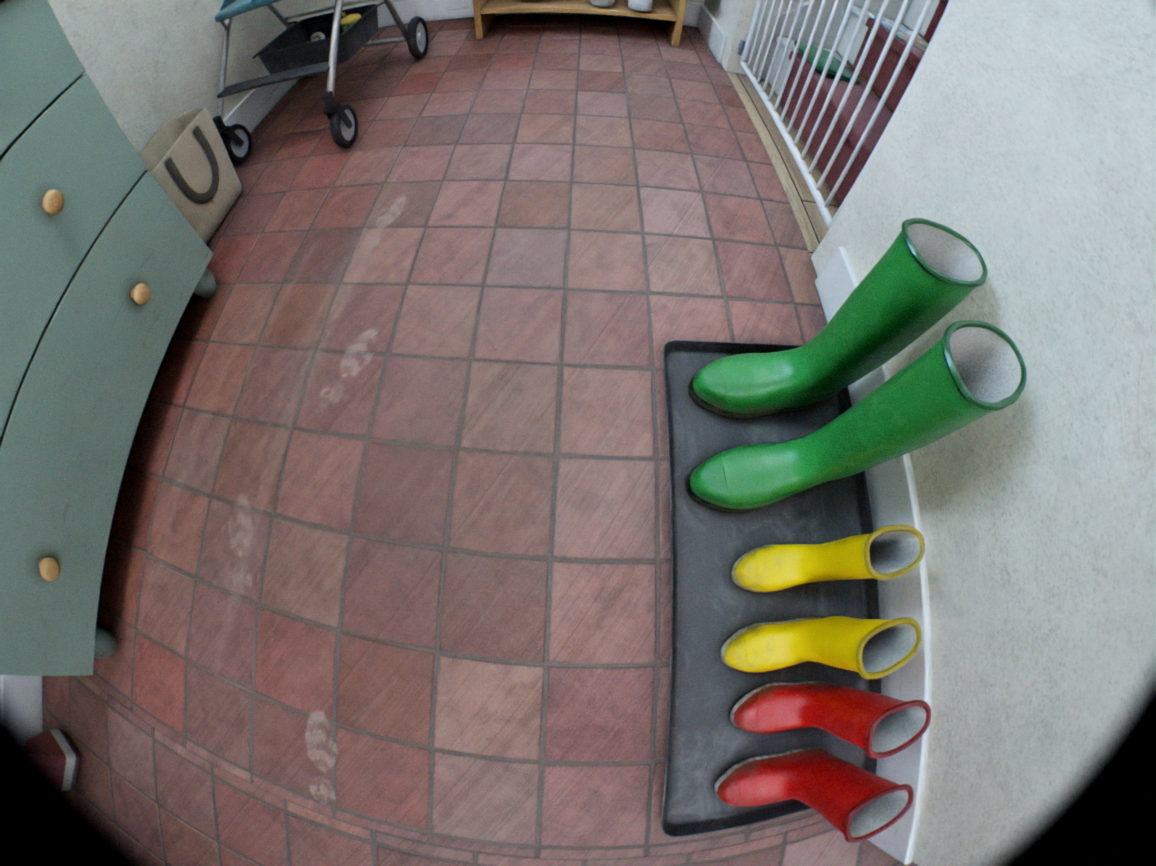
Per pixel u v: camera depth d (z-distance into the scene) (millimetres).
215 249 859
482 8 1345
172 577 472
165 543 501
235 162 1015
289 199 944
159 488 553
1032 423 295
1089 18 142
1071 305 248
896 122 532
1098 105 171
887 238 594
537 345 738
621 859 305
